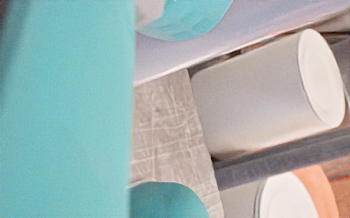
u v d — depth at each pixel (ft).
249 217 4.252
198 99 5.564
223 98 5.394
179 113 1.421
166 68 0.834
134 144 1.275
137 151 1.277
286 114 5.162
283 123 5.201
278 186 4.517
